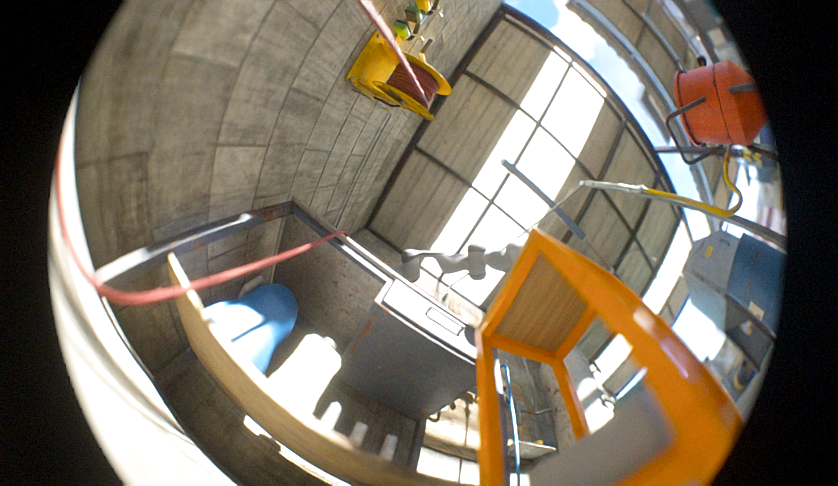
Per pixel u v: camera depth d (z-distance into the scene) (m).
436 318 0.796
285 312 0.640
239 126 0.443
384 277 0.846
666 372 0.071
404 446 0.825
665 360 0.078
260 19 0.256
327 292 0.969
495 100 2.178
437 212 2.659
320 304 1.004
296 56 0.462
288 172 0.820
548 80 1.975
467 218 2.587
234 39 0.237
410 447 0.784
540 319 0.598
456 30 1.261
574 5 1.310
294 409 0.296
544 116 1.987
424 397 0.819
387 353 0.770
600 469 0.094
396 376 0.804
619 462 0.078
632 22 0.942
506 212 2.438
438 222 2.687
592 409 0.932
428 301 0.869
